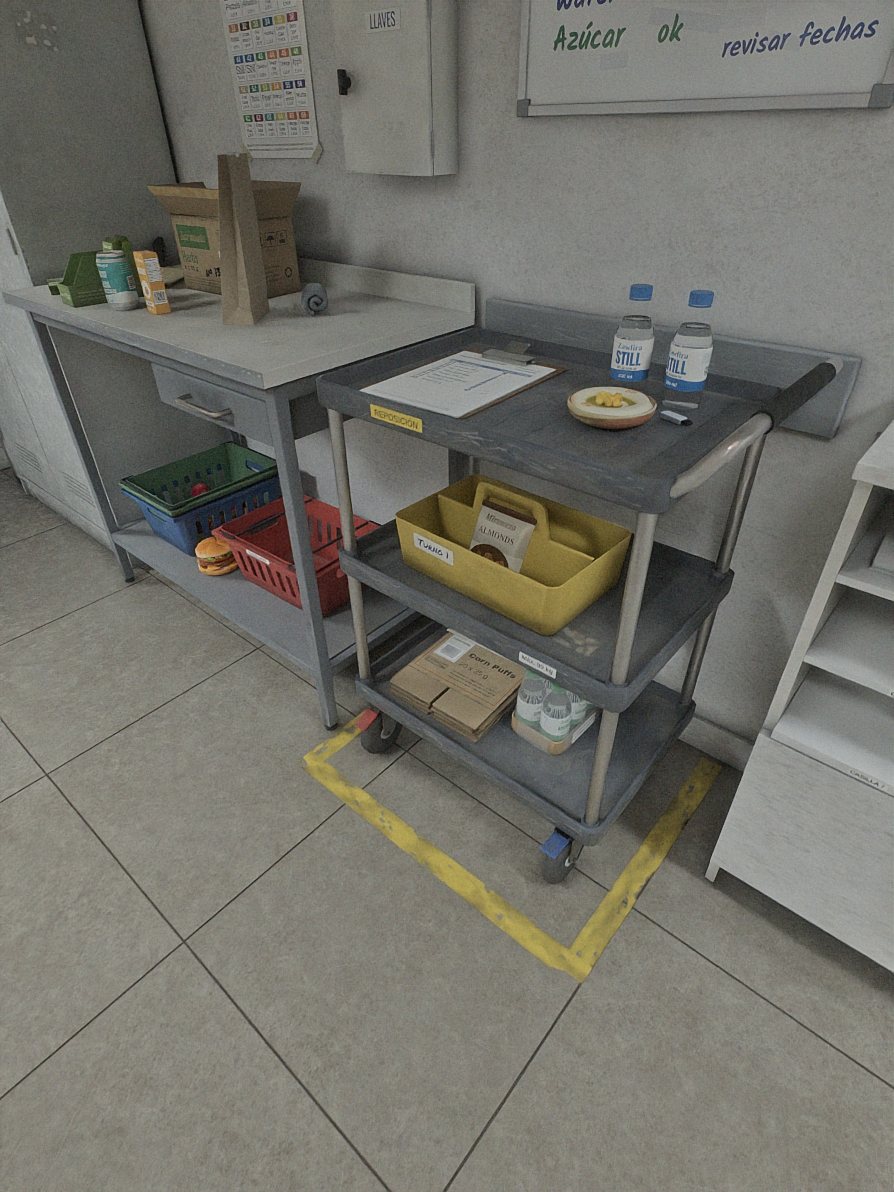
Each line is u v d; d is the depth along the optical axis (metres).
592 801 1.134
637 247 1.158
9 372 2.177
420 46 1.162
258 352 1.182
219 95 1.659
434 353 1.292
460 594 1.215
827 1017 1.102
